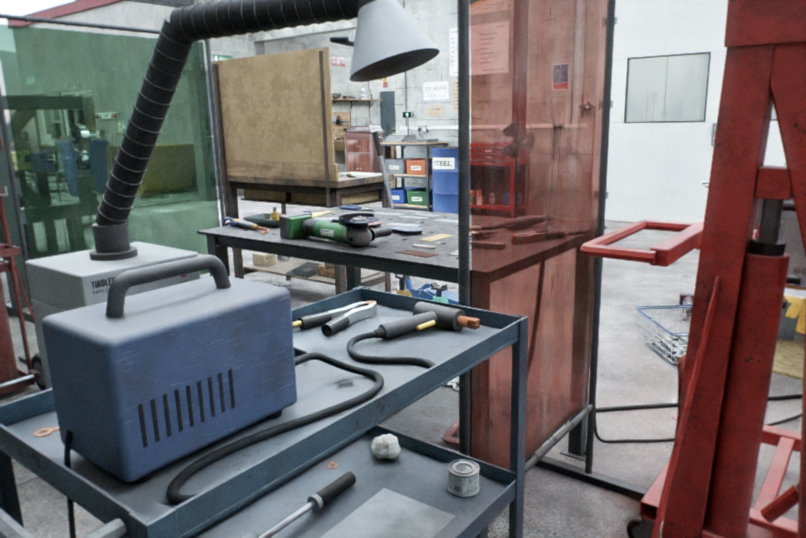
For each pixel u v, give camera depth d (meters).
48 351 0.749
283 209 4.969
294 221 2.033
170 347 0.714
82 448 0.745
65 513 2.074
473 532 1.130
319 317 1.260
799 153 0.991
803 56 0.963
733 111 1.033
